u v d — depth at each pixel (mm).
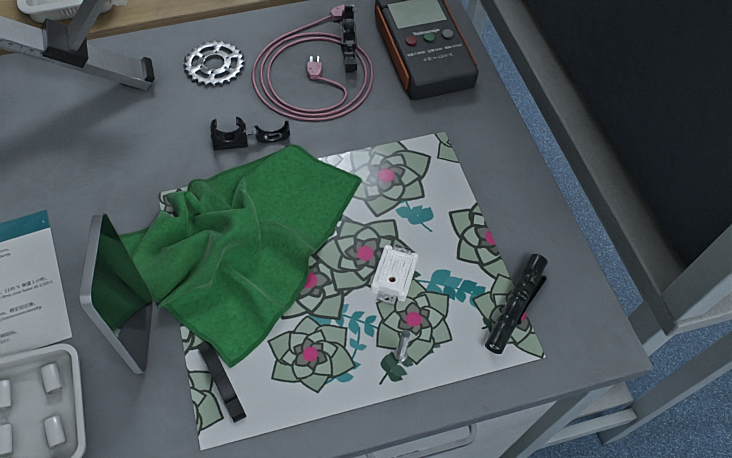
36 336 627
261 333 627
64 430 583
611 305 649
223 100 775
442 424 590
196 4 898
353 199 706
